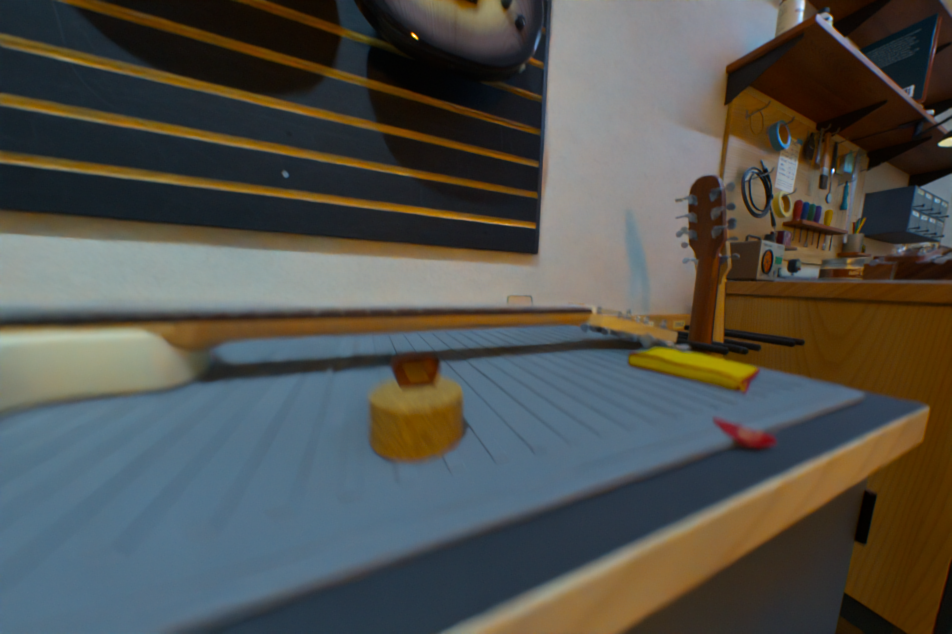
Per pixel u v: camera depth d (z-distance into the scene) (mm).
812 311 824
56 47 404
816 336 817
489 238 701
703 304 680
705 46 940
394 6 456
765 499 132
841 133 1344
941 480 644
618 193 870
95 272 459
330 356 306
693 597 157
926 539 662
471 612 77
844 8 1158
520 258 763
